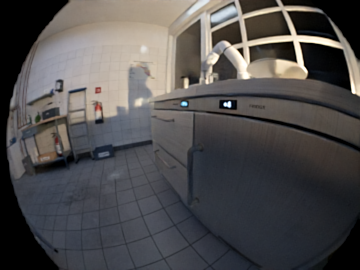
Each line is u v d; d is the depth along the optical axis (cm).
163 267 32.7
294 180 15.9
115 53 132.9
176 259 39.3
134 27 127.7
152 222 65.5
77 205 55.7
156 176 124.5
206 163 40.3
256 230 23.8
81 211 52.2
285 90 15.3
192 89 39.3
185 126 47.9
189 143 47.6
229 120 28.9
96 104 144.9
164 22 145.6
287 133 16.9
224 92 28.2
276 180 19.6
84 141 144.3
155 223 65.0
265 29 54.7
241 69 60.0
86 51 93.5
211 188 40.2
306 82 11.0
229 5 64.6
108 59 129.8
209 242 51.6
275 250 16.1
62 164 107.3
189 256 41.8
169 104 66.4
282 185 18.3
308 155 13.3
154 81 199.9
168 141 66.9
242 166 27.6
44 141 78.3
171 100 63.3
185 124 47.6
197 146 39.6
